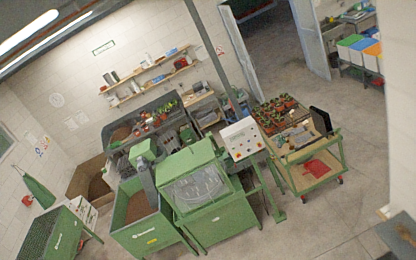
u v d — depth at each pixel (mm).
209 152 2459
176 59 4754
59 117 4951
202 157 2444
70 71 4595
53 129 5041
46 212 3538
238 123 2350
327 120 2533
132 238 2716
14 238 3194
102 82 4795
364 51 3773
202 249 2966
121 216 3030
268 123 3053
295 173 3070
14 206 3464
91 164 5519
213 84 5200
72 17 1543
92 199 4964
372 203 2600
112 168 4805
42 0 697
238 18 9140
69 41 4358
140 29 4487
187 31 4643
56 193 4481
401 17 715
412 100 838
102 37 4433
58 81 4634
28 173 3992
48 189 4332
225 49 4914
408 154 993
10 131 4086
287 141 2815
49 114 4886
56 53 4405
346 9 4938
